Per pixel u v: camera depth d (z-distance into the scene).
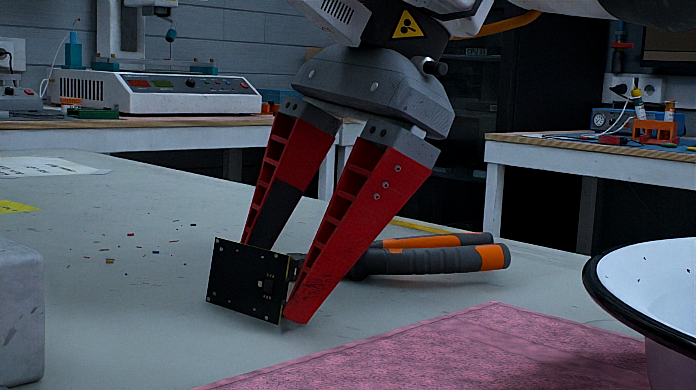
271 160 0.555
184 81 2.697
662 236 2.954
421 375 0.412
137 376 0.403
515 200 2.763
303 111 0.544
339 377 0.404
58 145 2.230
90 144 2.294
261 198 0.559
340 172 3.046
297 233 0.769
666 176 2.158
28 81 2.906
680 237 0.427
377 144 0.463
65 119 2.278
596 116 2.788
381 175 0.449
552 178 2.903
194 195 0.961
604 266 0.354
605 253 0.378
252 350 0.447
